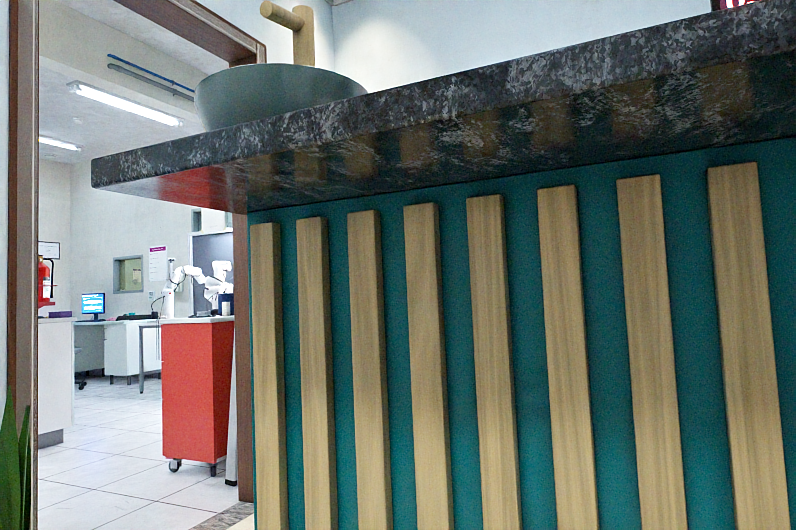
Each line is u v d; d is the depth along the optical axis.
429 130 0.362
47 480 2.762
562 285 0.471
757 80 0.297
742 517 0.405
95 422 4.117
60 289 7.231
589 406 0.459
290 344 0.622
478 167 0.476
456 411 0.528
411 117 0.348
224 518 2.176
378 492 0.544
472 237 0.510
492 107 0.325
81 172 7.356
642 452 0.438
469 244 0.512
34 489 1.432
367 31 2.999
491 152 0.426
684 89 0.306
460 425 0.525
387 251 0.570
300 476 0.607
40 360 3.425
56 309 7.164
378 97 0.359
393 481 0.555
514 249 0.509
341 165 0.447
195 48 4.241
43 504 2.422
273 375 0.610
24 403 1.424
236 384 2.394
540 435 0.491
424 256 0.532
